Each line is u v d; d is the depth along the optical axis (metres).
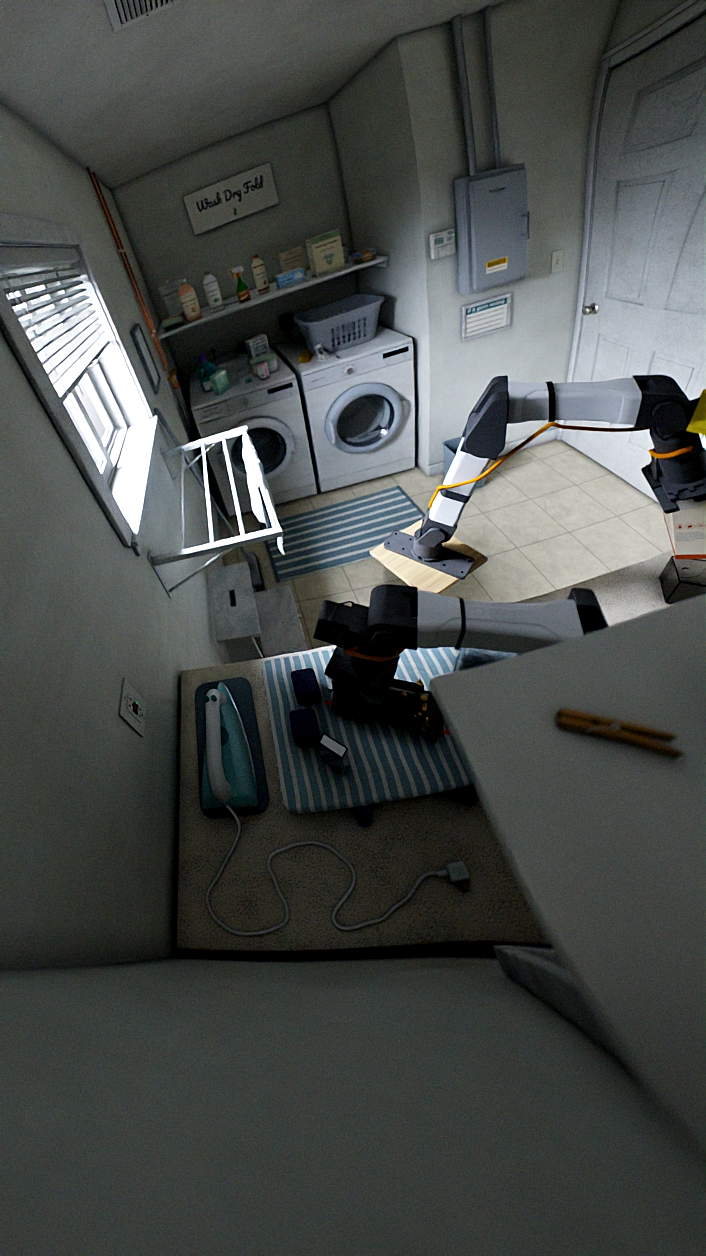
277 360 2.453
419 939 0.402
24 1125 0.095
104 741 0.549
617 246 1.348
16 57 0.699
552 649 0.264
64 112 1.060
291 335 2.787
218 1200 0.085
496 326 1.800
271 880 0.542
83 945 0.344
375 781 0.540
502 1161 0.112
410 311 1.977
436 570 0.797
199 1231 0.080
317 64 1.326
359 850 0.533
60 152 1.327
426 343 1.920
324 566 2.097
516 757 0.219
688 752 0.175
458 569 0.766
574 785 0.189
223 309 2.345
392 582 1.847
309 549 2.243
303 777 0.587
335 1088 0.122
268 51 1.094
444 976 0.284
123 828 0.513
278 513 2.626
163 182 2.284
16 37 0.632
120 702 0.632
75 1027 0.152
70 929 0.340
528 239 1.555
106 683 0.611
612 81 1.124
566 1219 0.105
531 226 1.521
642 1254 0.107
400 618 0.439
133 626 0.787
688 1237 0.117
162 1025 0.166
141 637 0.810
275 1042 0.152
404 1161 0.103
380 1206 0.092
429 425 2.160
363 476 2.510
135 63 0.922
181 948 0.492
